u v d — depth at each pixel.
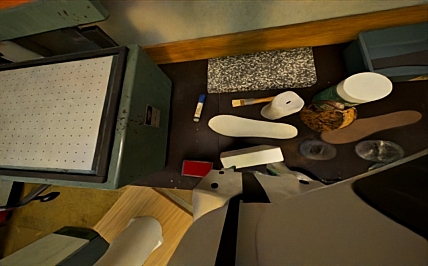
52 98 0.186
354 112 0.168
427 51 0.230
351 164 0.224
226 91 0.289
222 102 0.291
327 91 0.219
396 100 0.231
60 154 0.163
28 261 0.878
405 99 0.229
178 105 0.310
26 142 0.178
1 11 0.141
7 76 0.217
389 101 0.232
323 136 0.237
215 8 0.215
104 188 0.149
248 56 0.278
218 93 0.298
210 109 0.293
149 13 0.224
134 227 0.321
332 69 0.261
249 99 0.267
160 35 0.271
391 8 0.214
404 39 0.235
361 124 0.230
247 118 0.274
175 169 0.281
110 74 0.177
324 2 0.205
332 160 0.231
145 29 0.257
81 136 0.162
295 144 0.247
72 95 0.180
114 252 0.251
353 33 0.243
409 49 0.239
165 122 0.272
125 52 0.179
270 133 0.253
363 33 0.221
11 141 0.184
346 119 0.173
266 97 0.275
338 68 0.260
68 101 0.179
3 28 0.161
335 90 0.202
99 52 0.187
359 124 0.231
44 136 0.174
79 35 0.172
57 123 0.174
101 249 0.957
